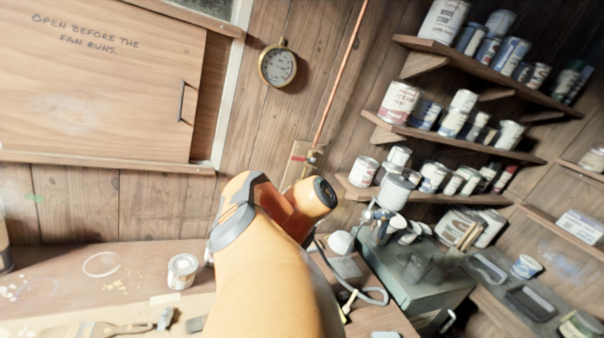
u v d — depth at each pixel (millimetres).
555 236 1320
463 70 978
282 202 452
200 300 750
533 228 1399
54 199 712
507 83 920
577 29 1159
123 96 634
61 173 685
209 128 783
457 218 1331
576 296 1237
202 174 840
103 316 641
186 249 894
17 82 551
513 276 1309
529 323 1034
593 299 1186
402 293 990
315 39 751
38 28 521
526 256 1329
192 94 690
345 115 929
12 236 721
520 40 888
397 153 1001
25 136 603
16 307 604
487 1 904
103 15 546
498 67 932
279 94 797
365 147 1046
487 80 1030
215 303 195
